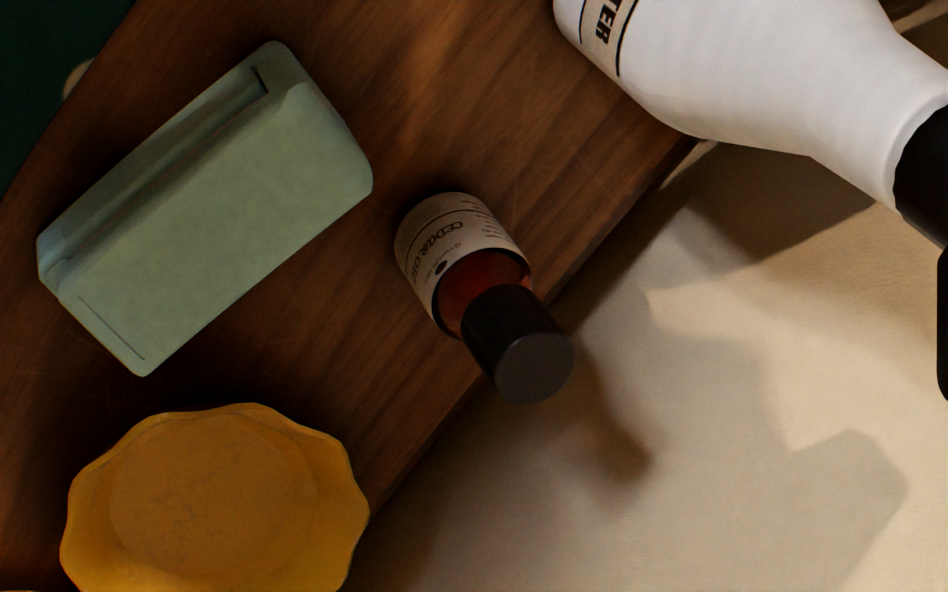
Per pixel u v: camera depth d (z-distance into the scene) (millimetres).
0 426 284
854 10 270
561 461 385
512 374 295
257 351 330
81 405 300
